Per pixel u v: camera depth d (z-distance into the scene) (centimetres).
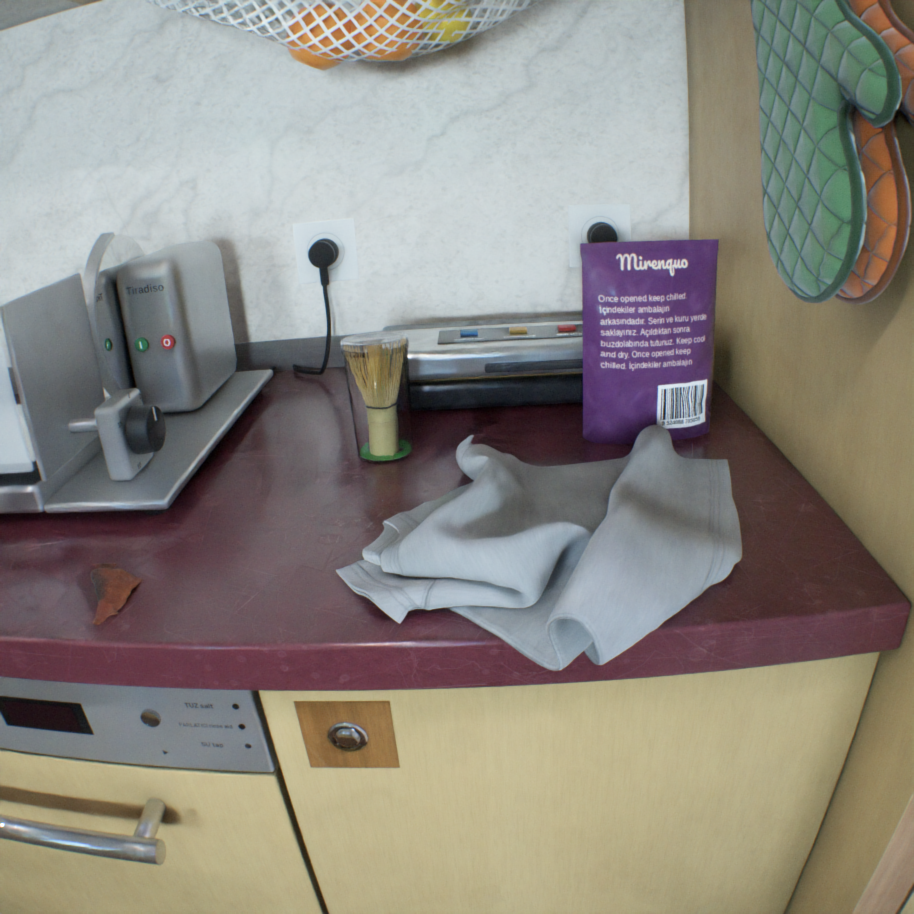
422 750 51.2
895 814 43.4
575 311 97.7
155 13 81.8
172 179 91.0
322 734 50.8
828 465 56.8
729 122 72.4
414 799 53.5
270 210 92.8
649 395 68.5
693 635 44.2
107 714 50.9
